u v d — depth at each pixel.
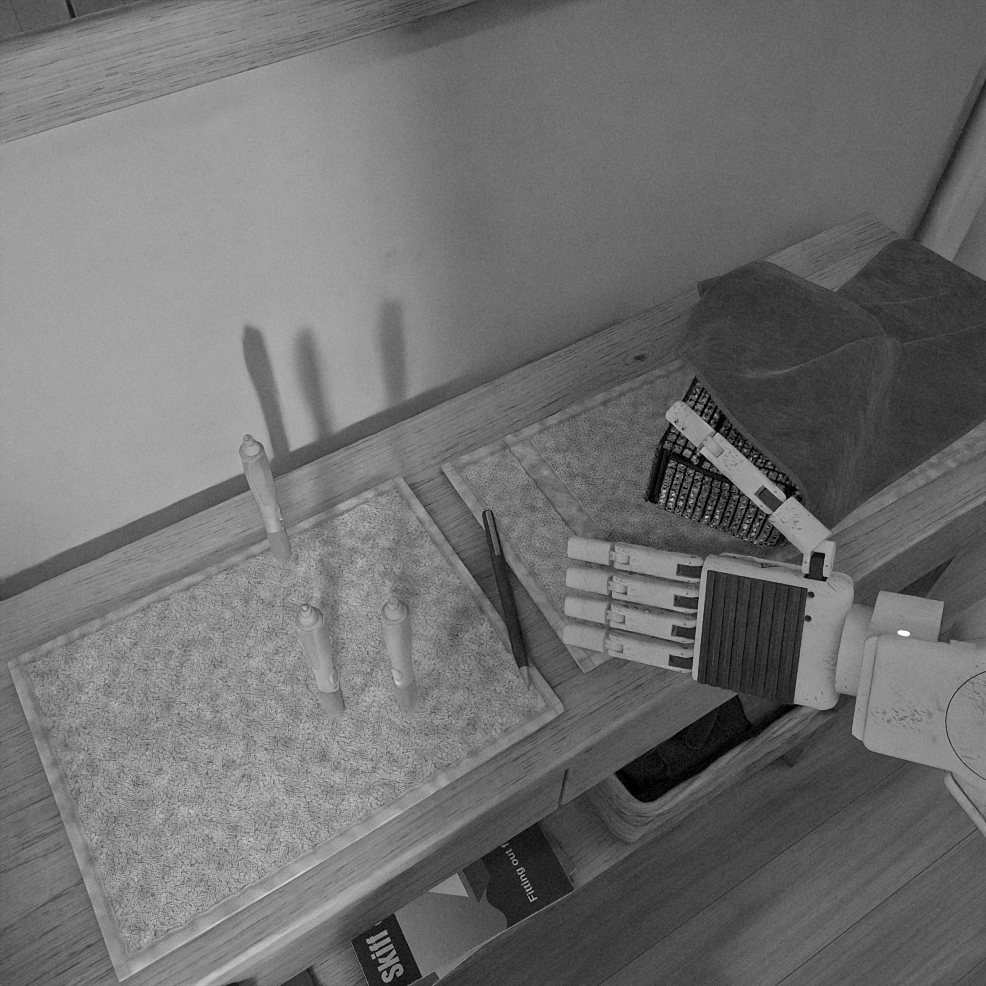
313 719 0.603
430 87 0.578
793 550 0.683
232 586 0.659
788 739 1.276
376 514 0.697
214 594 0.655
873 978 1.267
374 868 0.553
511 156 0.653
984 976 1.270
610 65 0.644
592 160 0.699
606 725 0.607
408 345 0.733
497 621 0.646
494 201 0.675
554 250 0.748
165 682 0.616
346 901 0.552
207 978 0.519
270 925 0.534
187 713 0.604
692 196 0.795
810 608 0.537
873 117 0.857
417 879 0.660
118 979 0.514
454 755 0.590
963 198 1.014
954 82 0.888
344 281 0.651
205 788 0.576
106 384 0.604
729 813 1.395
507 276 0.739
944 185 1.003
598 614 0.610
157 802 0.570
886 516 0.707
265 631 0.639
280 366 0.675
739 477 0.556
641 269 0.828
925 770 1.437
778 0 0.687
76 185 0.502
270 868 0.549
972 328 0.809
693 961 1.277
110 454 0.647
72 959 0.523
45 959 0.523
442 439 0.745
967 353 0.796
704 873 1.344
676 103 0.705
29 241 0.509
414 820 0.570
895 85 0.840
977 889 1.336
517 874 1.152
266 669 0.623
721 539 0.688
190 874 0.546
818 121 0.816
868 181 0.929
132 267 0.554
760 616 0.550
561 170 0.689
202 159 0.530
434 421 0.756
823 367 0.674
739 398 0.669
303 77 0.528
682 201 0.792
